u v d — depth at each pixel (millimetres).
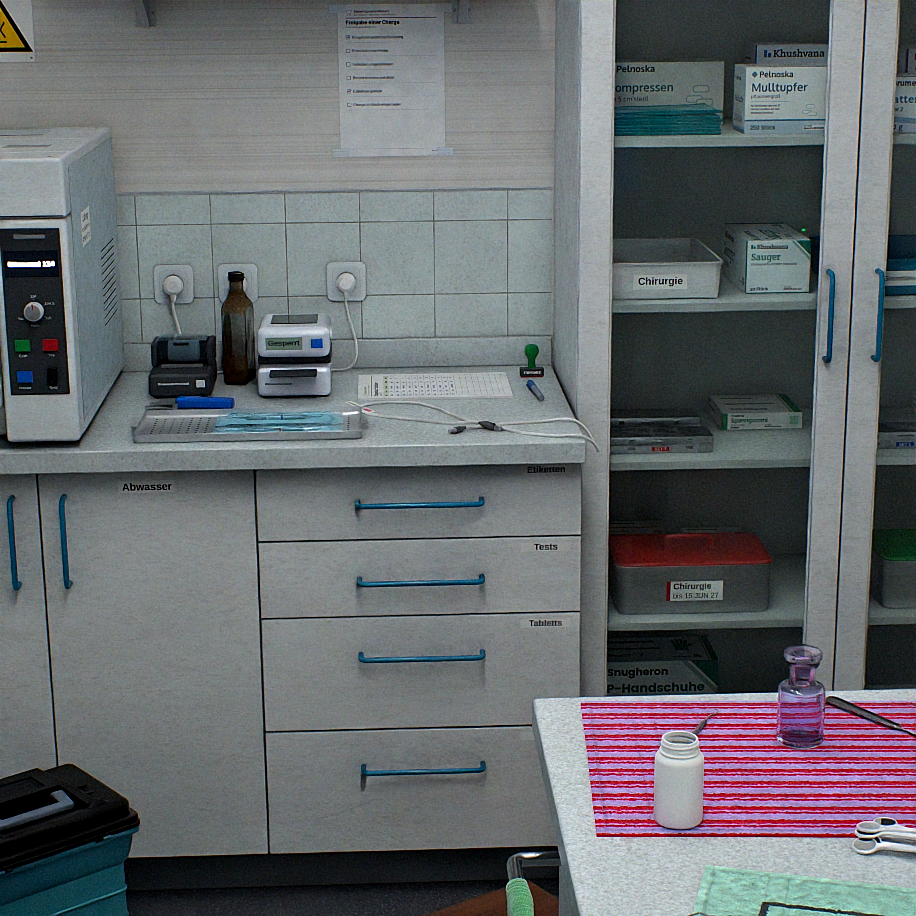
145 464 3214
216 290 3791
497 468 3296
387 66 3691
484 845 3487
